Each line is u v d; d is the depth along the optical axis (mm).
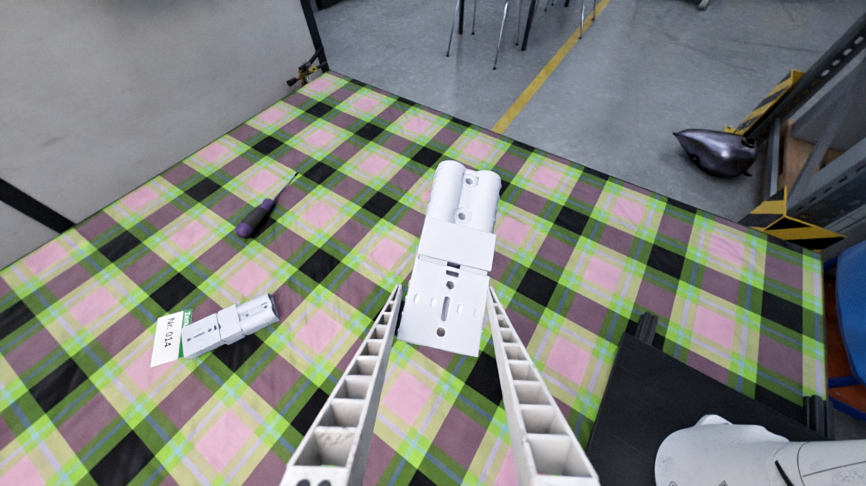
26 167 764
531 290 558
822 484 236
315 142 795
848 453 236
